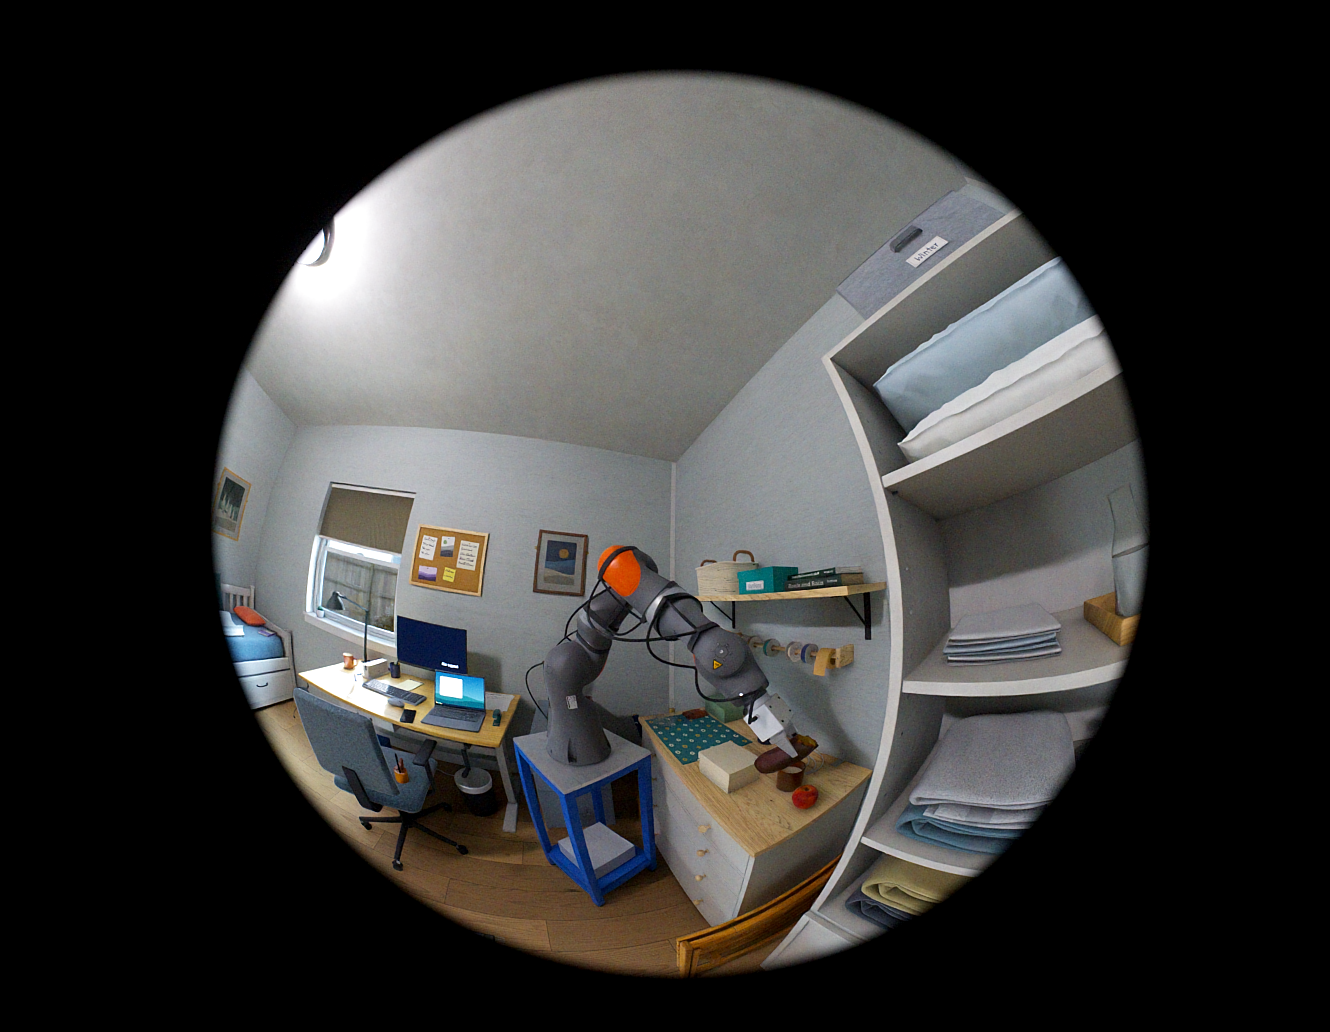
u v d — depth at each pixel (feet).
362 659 2.437
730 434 4.892
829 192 0.854
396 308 1.487
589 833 1.773
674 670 5.874
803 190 0.940
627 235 1.761
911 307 0.693
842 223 1.223
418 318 1.917
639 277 2.409
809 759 1.786
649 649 1.767
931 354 0.691
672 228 1.701
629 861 1.421
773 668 3.023
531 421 5.357
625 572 2.170
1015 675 0.278
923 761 0.737
